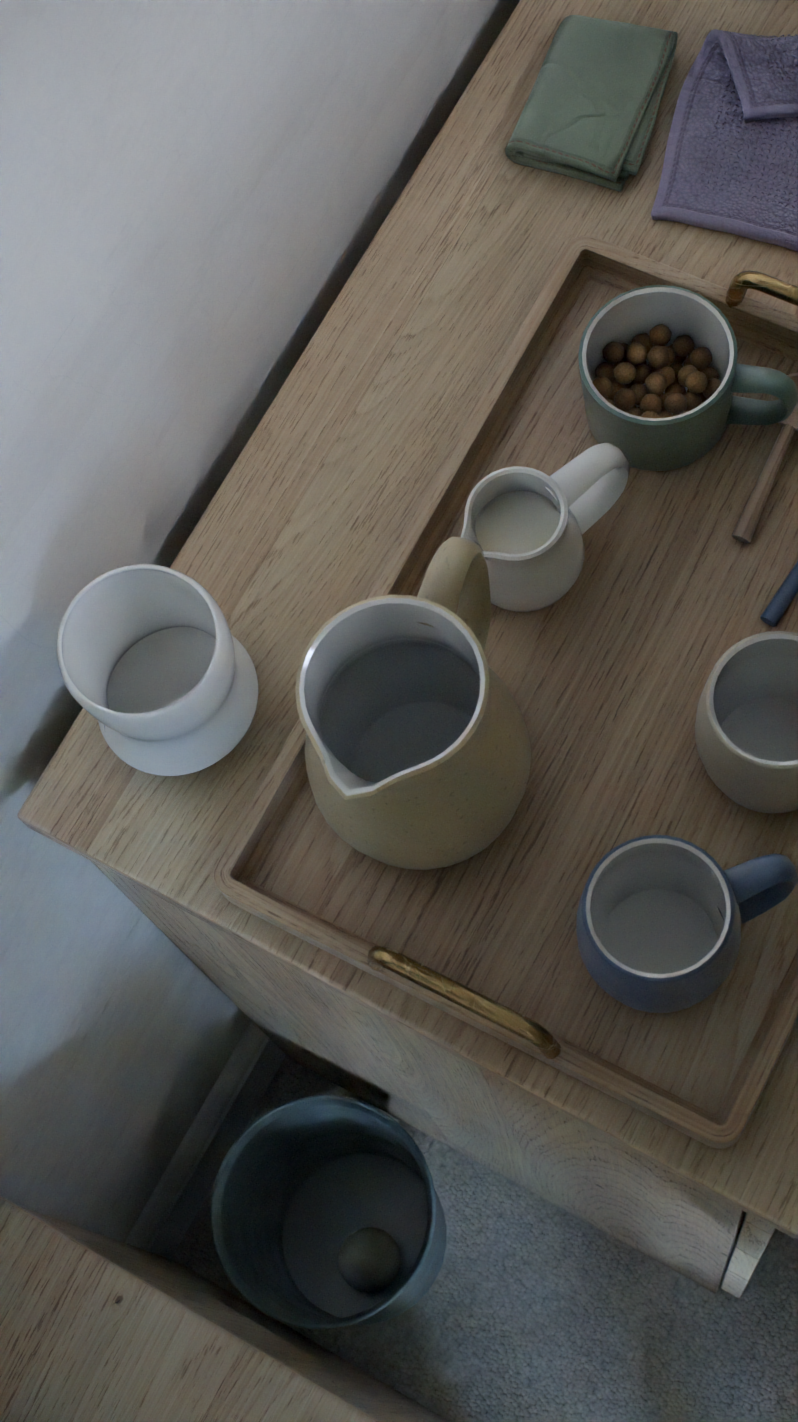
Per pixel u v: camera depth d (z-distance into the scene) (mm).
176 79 990
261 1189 1805
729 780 1040
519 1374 1844
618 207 1228
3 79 862
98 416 1071
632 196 1229
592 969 1016
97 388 1057
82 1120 1553
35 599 1100
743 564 1138
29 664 1128
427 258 1232
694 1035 1058
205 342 1147
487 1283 1872
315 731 953
